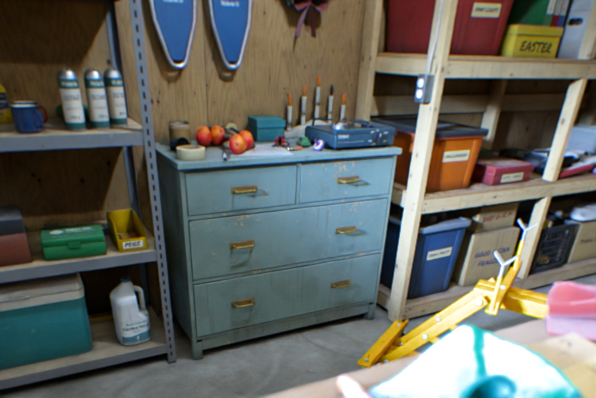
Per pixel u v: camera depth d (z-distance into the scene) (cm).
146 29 203.0
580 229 316.5
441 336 260.3
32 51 189.4
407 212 243.2
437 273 273.1
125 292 213.1
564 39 257.9
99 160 217.8
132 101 212.9
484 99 296.5
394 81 265.7
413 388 52.5
